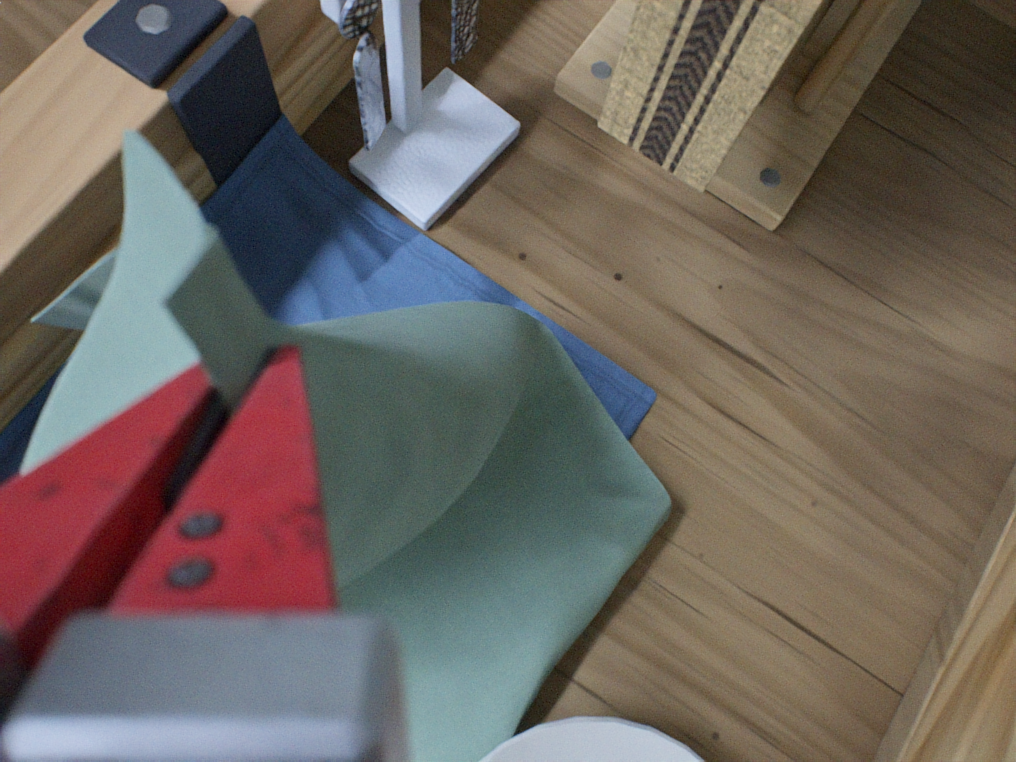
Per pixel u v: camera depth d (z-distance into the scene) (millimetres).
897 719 321
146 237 140
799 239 380
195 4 284
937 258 385
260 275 345
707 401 354
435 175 361
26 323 283
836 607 336
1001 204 396
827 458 353
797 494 347
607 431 342
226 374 104
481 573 321
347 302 348
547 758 297
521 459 336
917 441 359
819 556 341
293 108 345
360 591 315
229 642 59
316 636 59
